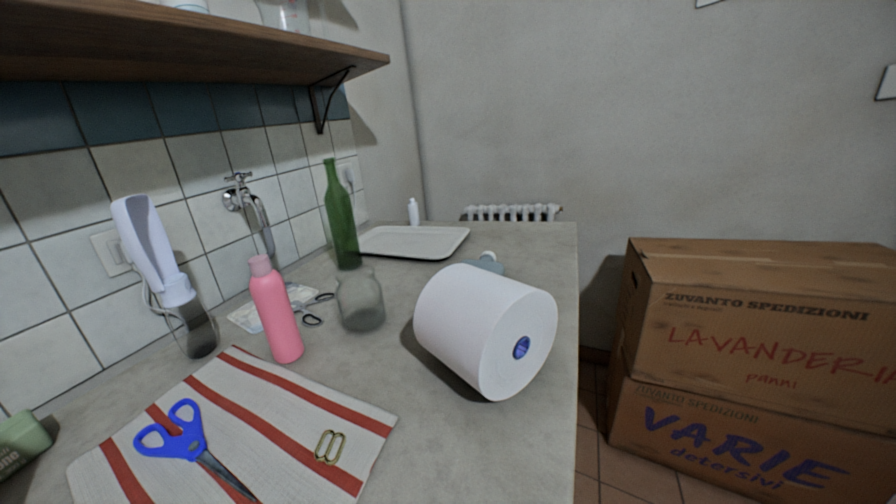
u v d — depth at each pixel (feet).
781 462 2.071
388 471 0.793
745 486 2.284
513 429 0.824
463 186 4.416
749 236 2.637
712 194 2.710
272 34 1.519
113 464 0.974
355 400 1.049
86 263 1.506
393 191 4.068
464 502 0.680
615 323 3.722
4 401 1.276
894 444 1.645
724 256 2.307
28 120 1.289
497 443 0.797
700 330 2.140
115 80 1.522
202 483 0.855
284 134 2.506
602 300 3.730
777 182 2.400
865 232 2.165
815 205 2.298
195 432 1.012
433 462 0.790
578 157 3.343
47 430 1.206
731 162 2.547
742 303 1.930
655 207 3.042
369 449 0.857
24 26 0.905
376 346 1.334
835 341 1.696
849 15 1.871
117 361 1.641
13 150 1.259
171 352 1.640
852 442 1.773
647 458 2.775
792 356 1.852
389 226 2.973
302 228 2.747
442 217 4.850
